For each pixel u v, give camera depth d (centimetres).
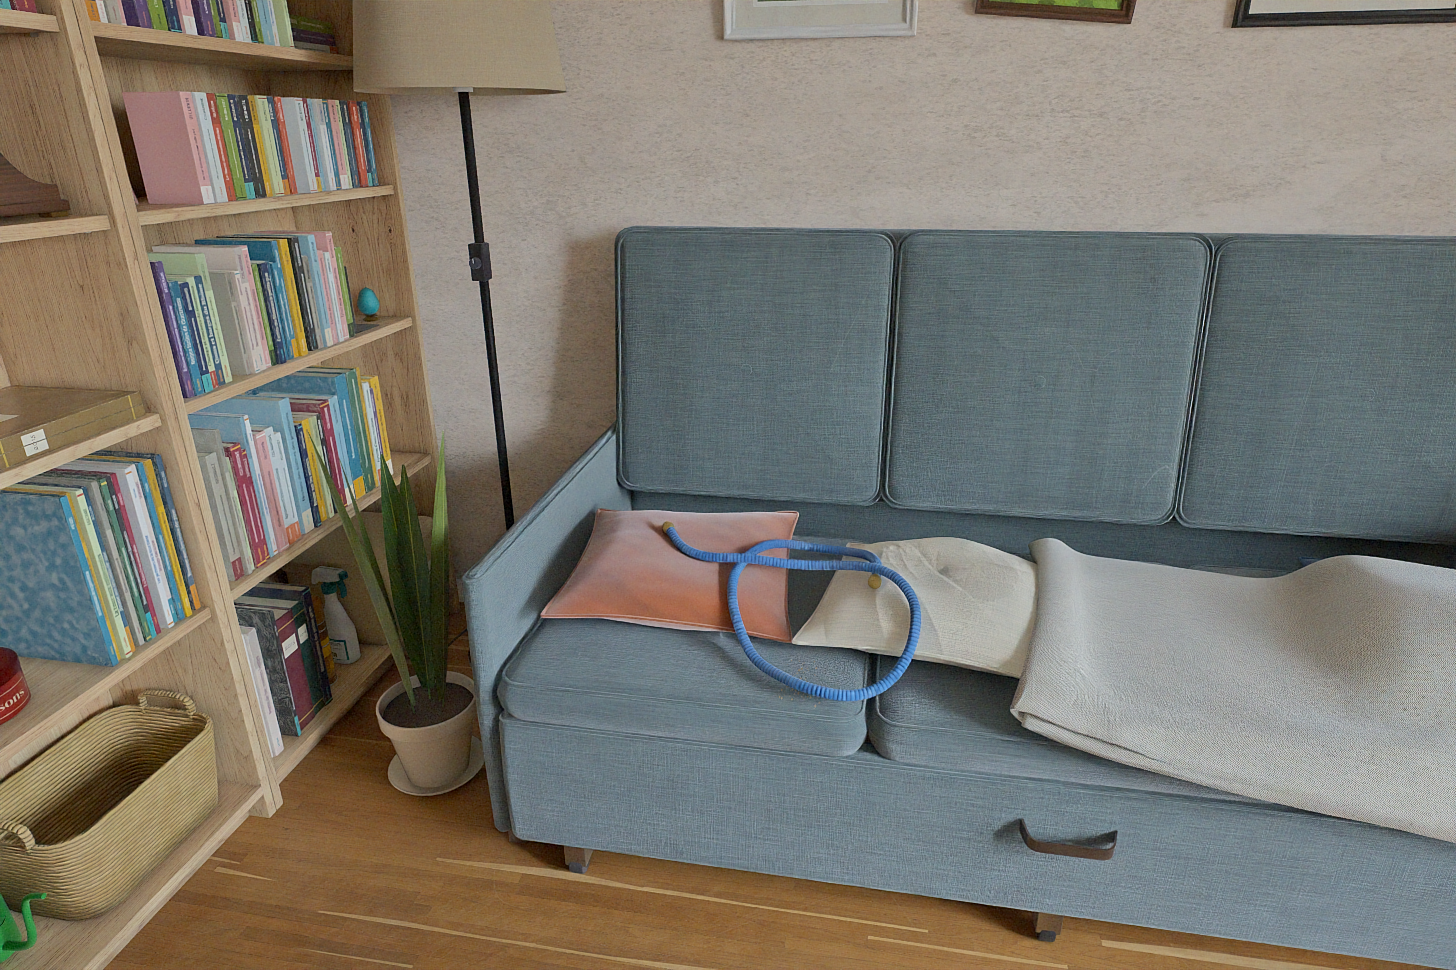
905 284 184.9
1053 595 147.1
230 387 156.4
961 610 142.2
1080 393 181.2
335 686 199.6
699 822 146.2
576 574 158.1
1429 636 132.4
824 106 186.7
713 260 190.2
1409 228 175.4
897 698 138.1
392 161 200.9
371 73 161.2
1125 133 178.3
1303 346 172.3
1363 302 169.1
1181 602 158.9
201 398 149.9
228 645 158.2
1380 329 169.3
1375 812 116.2
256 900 153.7
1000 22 175.1
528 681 144.0
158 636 145.4
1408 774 116.8
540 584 164.4
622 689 141.5
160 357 139.4
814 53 183.3
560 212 205.4
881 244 184.3
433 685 180.6
